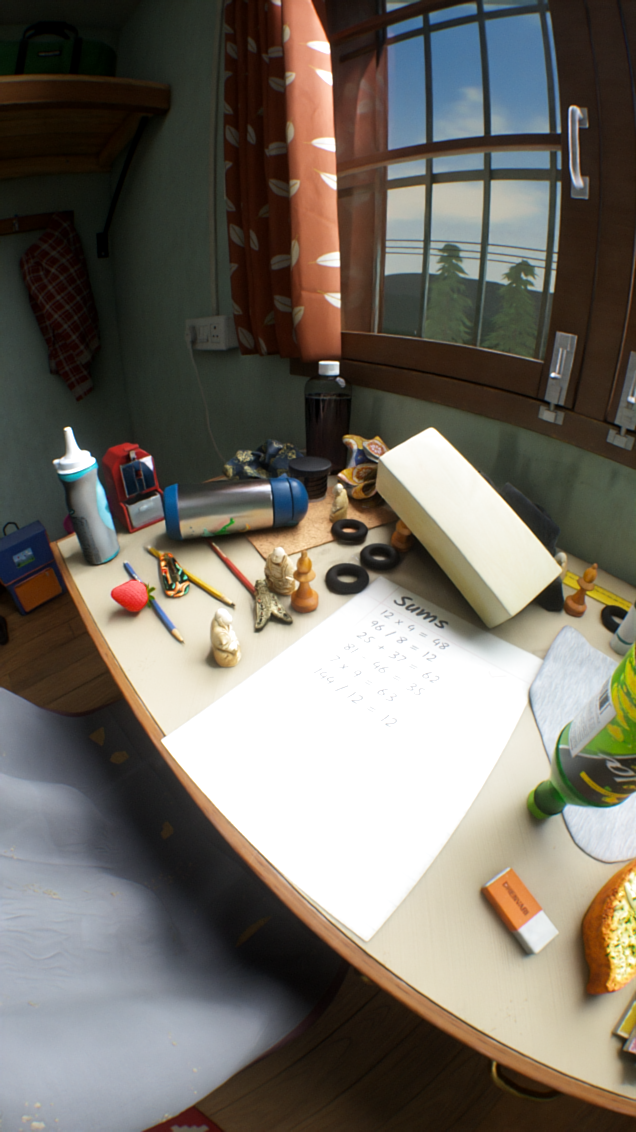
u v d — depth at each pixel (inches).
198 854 16.02
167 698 11.89
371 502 23.23
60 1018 3.06
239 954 11.73
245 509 18.62
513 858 7.36
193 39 15.43
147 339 47.77
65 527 56.37
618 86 4.93
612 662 12.61
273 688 12.45
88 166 33.63
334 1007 17.05
